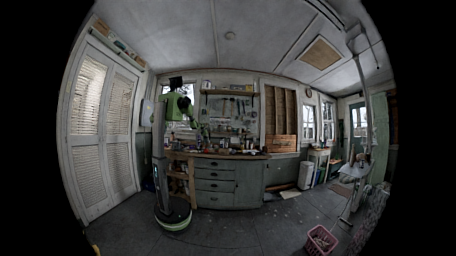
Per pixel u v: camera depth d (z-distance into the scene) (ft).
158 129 2.667
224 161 4.343
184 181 5.161
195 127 3.985
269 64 5.374
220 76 6.492
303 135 6.358
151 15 1.721
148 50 3.554
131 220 1.844
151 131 6.123
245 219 3.733
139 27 1.937
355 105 3.879
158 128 2.667
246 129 6.381
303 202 4.013
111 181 2.092
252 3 1.914
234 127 6.300
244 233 2.885
